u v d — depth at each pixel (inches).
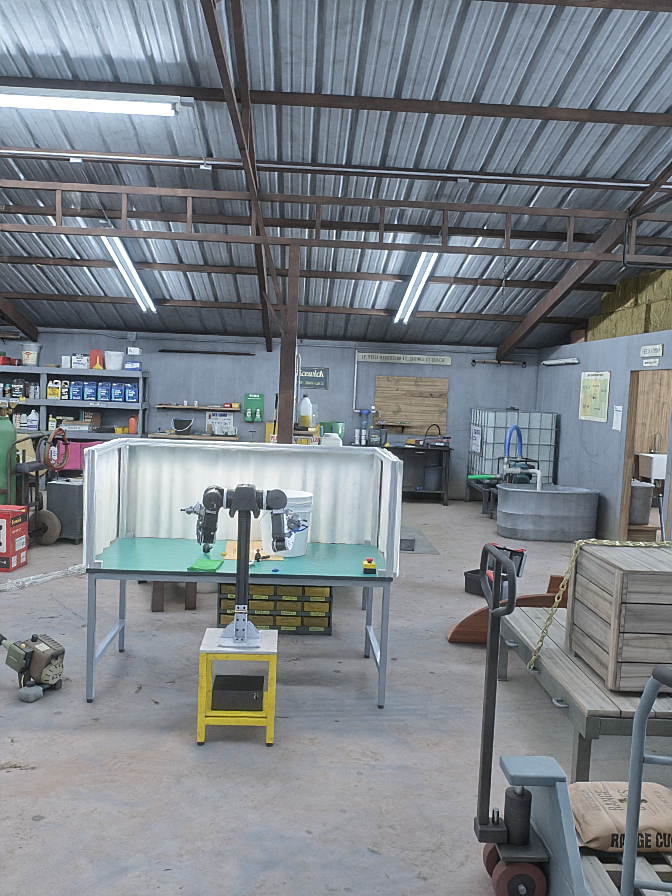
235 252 344.86
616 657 131.54
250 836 114.57
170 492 188.40
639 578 130.13
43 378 437.48
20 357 457.76
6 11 198.25
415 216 304.50
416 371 466.92
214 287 391.95
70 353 458.61
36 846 110.00
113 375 437.27
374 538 189.74
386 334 456.54
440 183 280.42
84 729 146.86
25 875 103.56
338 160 264.87
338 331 453.96
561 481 420.54
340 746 144.31
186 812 120.20
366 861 109.72
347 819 120.13
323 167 265.75
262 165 264.91
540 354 466.06
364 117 239.42
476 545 337.39
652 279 332.47
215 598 238.61
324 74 219.24
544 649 154.83
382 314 411.97
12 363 445.18
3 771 130.22
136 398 439.58
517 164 265.85
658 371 472.26
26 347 436.11
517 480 387.51
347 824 118.76
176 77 222.75
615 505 348.47
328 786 129.76
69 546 302.08
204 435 451.75
